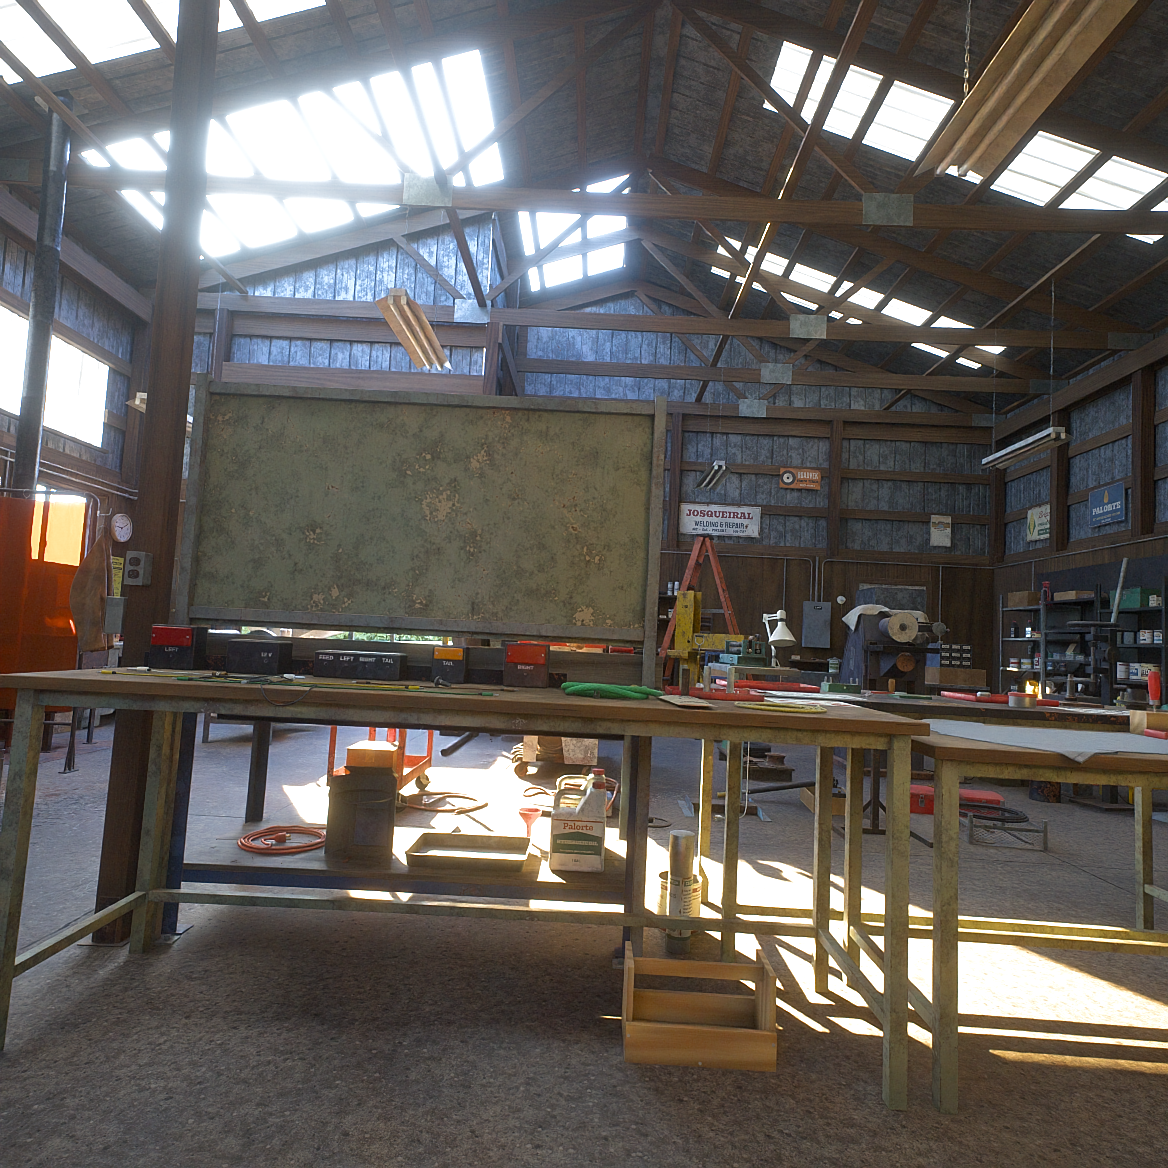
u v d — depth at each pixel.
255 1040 1.816
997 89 2.671
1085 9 2.348
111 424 8.072
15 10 5.272
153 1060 1.719
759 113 7.429
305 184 6.196
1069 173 6.773
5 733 5.358
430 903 2.270
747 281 7.529
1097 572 8.726
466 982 2.162
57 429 7.350
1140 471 8.157
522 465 2.460
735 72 7.016
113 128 6.247
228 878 2.418
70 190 6.918
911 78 6.207
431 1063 1.752
